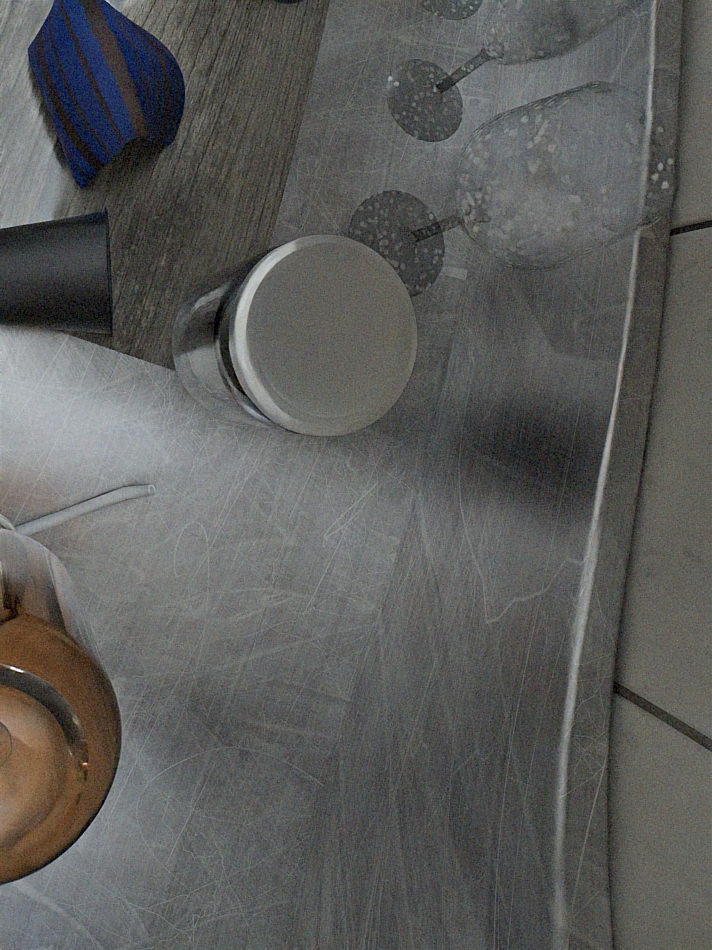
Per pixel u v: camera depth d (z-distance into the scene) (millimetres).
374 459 402
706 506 233
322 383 285
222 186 440
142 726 360
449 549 341
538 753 240
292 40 467
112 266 425
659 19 316
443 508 362
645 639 238
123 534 388
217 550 387
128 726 359
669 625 232
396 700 327
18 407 404
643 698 233
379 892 289
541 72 411
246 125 450
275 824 347
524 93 426
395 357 290
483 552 314
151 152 443
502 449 332
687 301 271
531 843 233
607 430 267
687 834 212
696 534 233
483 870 246
